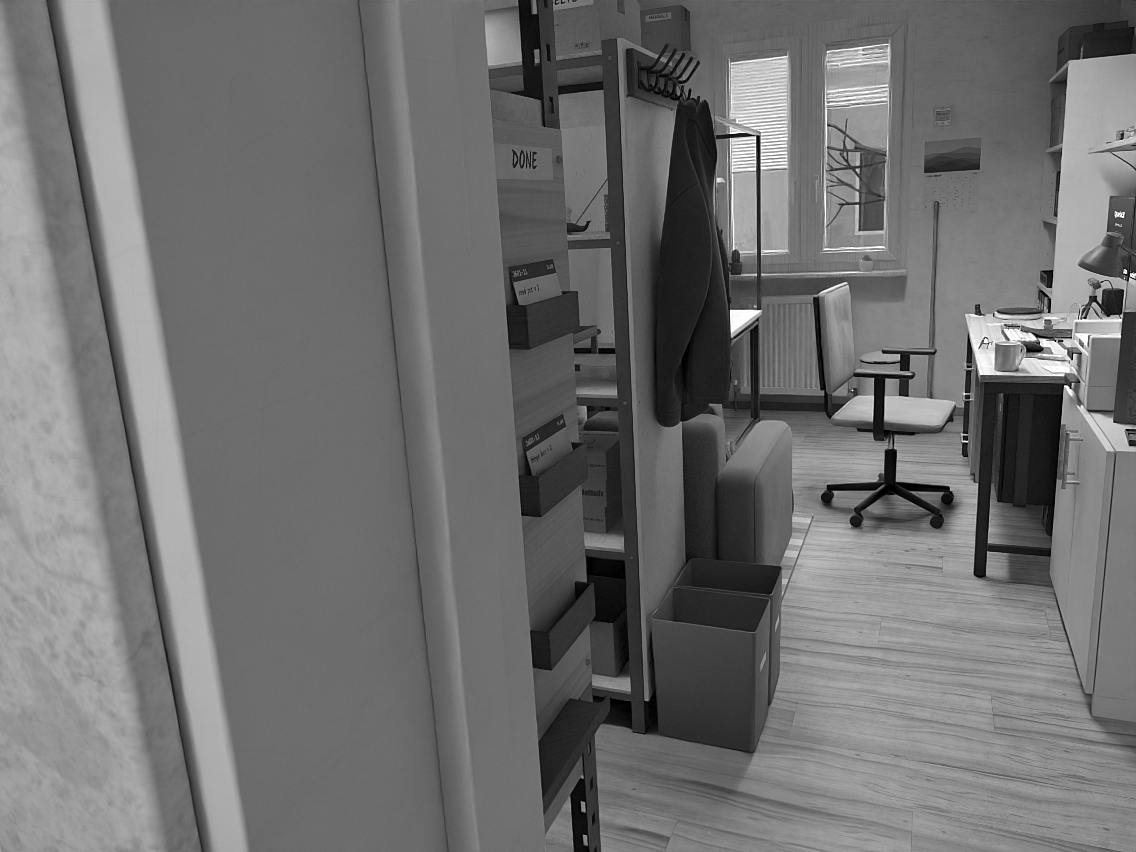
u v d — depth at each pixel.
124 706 0.180
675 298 2.095
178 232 0.171
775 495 2.726
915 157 5.078
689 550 2.598
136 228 0.163
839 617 2.873
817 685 2.481
